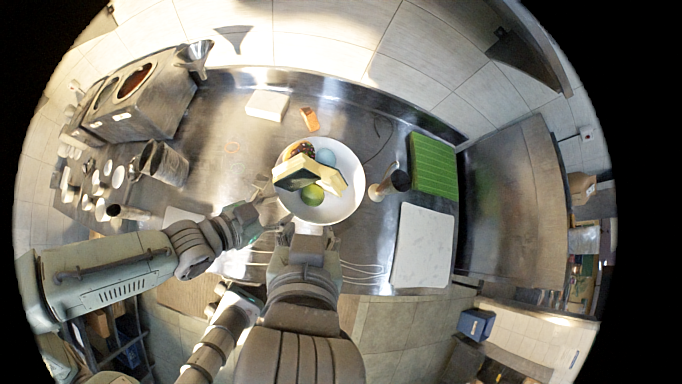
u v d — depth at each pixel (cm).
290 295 13.5
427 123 56.1
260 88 52.7
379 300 143.2
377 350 140.4
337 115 55.9
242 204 28.2
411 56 31.2
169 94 35.3
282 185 41.6
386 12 19.4
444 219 58.2
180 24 18.6
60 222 36.9
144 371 84.8
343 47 34.5
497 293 172.5
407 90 45.3
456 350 134.7
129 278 11.8
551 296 103.7
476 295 163.1
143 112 28.2
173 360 111.2
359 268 53.6
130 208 34.6
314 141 45.8
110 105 21.6
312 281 14.4
